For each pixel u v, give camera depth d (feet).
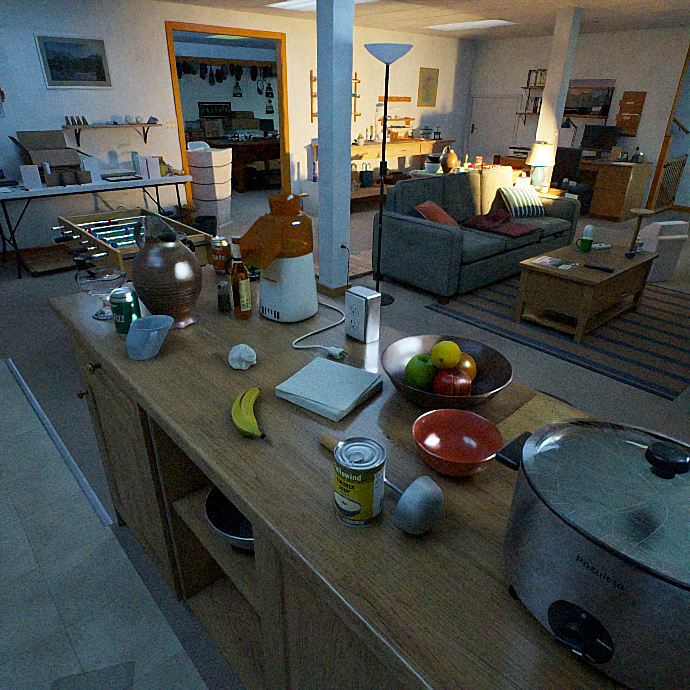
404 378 3.631
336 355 3.956
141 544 5.645
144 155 18.076
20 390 9.291
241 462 2.859
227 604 5.010
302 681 3.026
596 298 11.160
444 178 15.111
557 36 17.134
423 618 2.023
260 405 3.383
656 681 1.674
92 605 5.438
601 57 23.041
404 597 2.106
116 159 17.513
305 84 21.364
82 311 4.773
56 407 8.815
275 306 4.528
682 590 1.506
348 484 2.330
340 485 2.369
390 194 14.255
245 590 3.712
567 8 16.662
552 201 16.711
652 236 14.838
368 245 18.577
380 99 24.241
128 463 4.924
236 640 4.682
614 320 12.596
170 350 4.082
